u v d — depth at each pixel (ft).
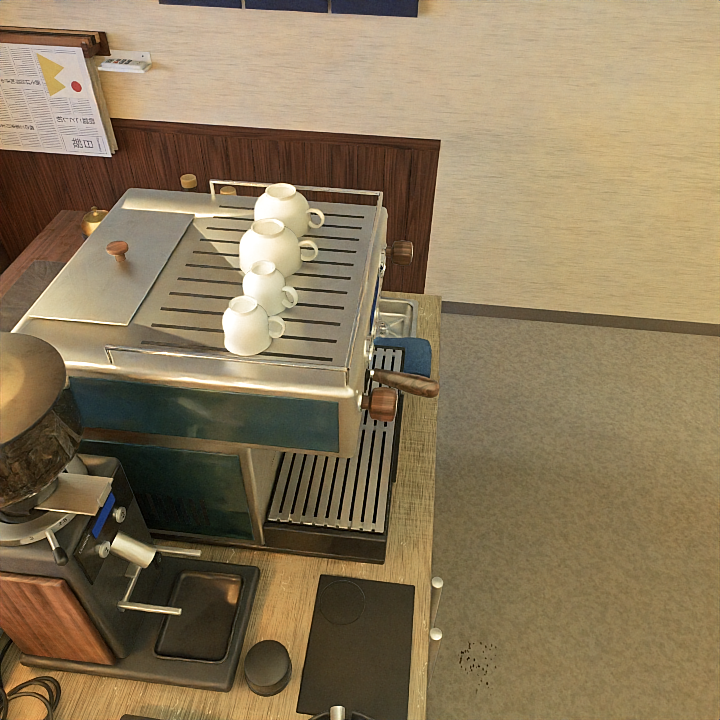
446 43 6.831
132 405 2.508
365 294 2.772
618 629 5.919
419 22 6.719
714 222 7.907
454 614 5.995
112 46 7.266
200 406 2.463
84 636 2.532
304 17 6.816
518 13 6.552
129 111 7.788
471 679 5.564
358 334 2.571
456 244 8.561
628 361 8.686
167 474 2.820
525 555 6.469
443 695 5.462
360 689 2.773
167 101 7.643
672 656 5.745
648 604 6.106
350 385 2.356
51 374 1.996
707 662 5.712
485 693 5.480
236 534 3.117
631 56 6.709
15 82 7.402
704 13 6.360
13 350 2.066
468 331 9.096
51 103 7.531
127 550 2.485
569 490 7.076
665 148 7.340
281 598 3.094
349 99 7.371
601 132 7.298
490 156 7.650
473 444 7.542
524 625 5.930
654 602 6.122
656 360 8.712
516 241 8.422
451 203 8.145
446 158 7.732
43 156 8.353
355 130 7.621
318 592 3.100
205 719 2.691
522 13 6.548
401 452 3.781
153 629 2.872
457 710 5.376
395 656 2.880
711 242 8.102
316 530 3.051
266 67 7.228
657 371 8.548
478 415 7.890
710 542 6.622
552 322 9.286
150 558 2.522
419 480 3.632
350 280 2.847
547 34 6.656
